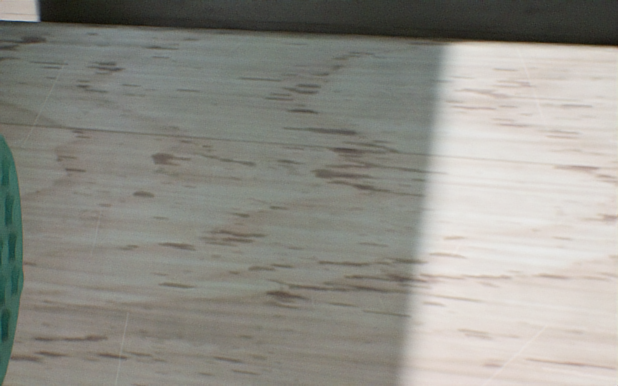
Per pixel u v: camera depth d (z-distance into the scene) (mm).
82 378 265
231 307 260
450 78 260
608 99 248
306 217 261
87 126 284
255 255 262
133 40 287
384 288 251
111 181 278
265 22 319
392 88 263
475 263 246
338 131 264
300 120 268
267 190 265
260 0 320
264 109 271
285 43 275
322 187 261
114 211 275
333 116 266
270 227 262
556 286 240
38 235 279
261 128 270
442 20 303
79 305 271
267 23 318
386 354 246
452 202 252
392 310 249
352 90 266
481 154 253
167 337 262
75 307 271
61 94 289
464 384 240
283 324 255
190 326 261
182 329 262
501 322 241
